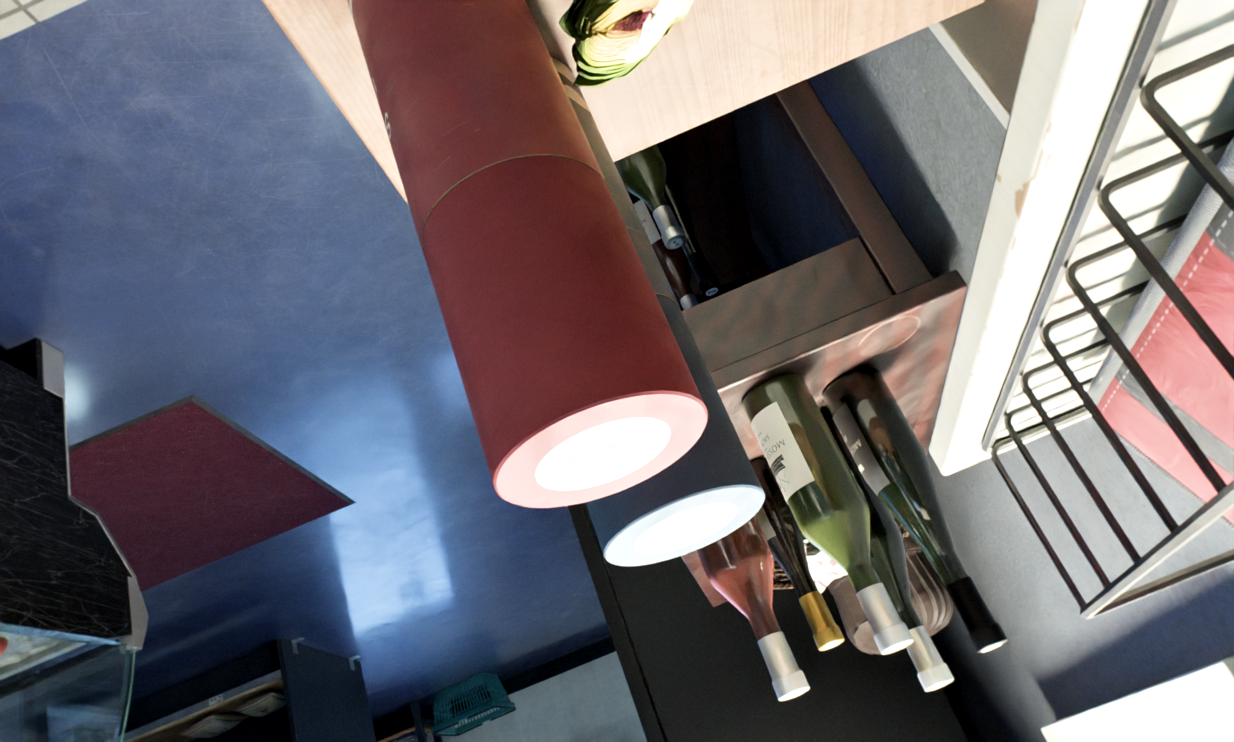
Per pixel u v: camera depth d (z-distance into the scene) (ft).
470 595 14.224
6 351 6.491
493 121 1.351
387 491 10.317
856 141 3.953
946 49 2.730
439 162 1.353
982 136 2.766
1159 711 2.942
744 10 2.140
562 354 1.156
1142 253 0.932
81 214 5.734
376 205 6.520
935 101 2.992
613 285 1.229
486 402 1.203
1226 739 2.552
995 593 4.796
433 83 1.410
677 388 1.175
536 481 1.250
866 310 3.283
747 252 6.648
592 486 1.328
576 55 1.815
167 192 5.813
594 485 1.328
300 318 7.285
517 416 1.153
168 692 13.168
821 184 3.744
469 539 12.306
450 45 1.433
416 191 1.392
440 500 10.979
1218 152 1.037
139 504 8.765
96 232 5.891
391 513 10.829
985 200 2.932
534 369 1.159
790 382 3.308
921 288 3.273
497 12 1.494
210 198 5.968
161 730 13.016
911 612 3.421
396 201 6.553
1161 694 2.869
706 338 3.476
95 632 5.848
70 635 5.663
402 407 8.921
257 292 6.866
